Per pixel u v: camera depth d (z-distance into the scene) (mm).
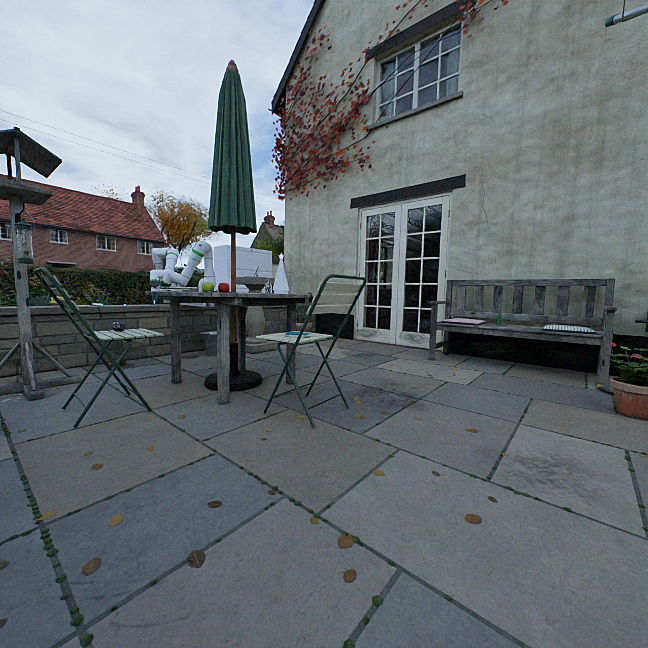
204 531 953
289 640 660
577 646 660
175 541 913
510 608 738
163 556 861
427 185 4014
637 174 2800
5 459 1327
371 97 4454
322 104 4930
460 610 730
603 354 2576
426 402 2134
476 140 3620
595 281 2933
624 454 1479
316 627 687
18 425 1648
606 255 2964
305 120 5274
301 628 684
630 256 2860
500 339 3581
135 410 1884
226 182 2208
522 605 746
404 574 820
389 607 733
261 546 902
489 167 3551
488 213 3585
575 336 2705
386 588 783
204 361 3218
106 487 1152
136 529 955
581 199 3056
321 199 5152
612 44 2854
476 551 900
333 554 879
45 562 834
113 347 3087
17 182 1941
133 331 1992
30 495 1095
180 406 1966
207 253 3486
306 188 5243
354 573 819
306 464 1335
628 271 2874
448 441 1572
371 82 4440
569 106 3073
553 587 794
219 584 782
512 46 3343
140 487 1157
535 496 1154
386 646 652
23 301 2142
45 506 1045
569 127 3082
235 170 2206
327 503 1091
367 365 3192
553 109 3153
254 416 1834
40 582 777
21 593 748
